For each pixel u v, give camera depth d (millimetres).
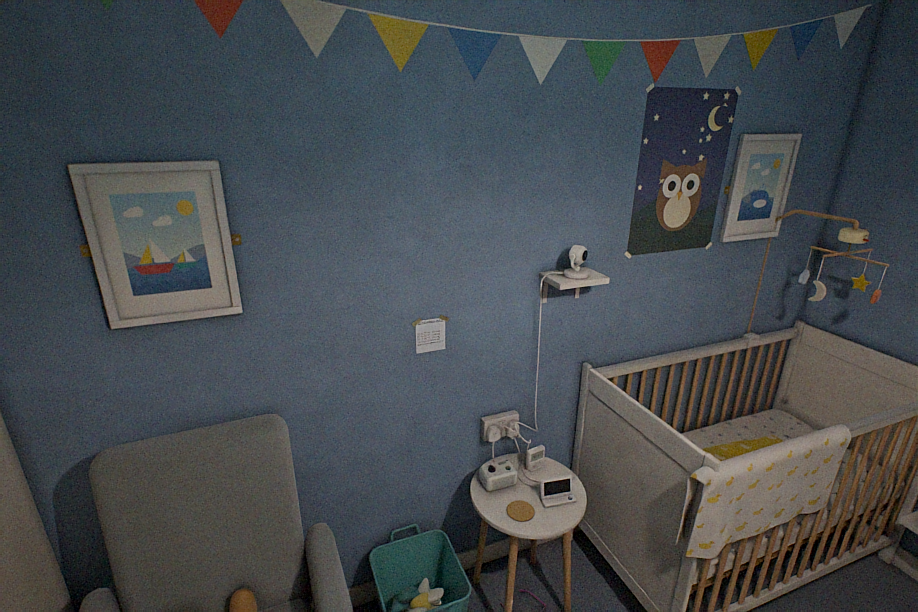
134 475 1304
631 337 2056
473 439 1924
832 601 2007
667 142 1792
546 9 1471
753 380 2428
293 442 1641
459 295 1687
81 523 1471
